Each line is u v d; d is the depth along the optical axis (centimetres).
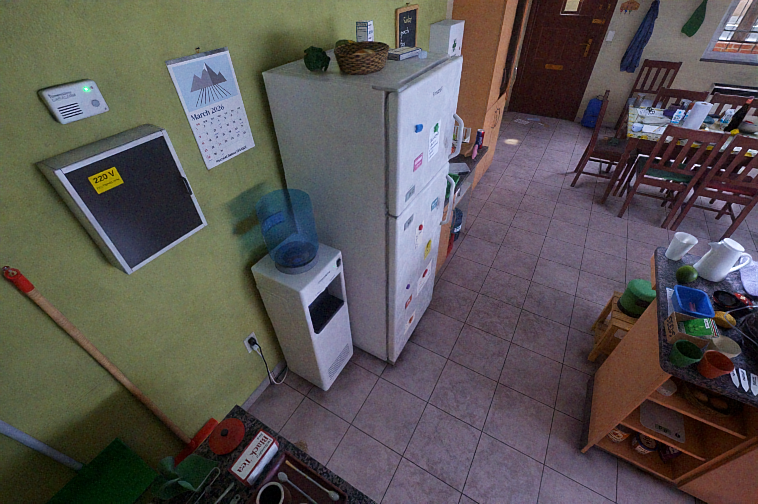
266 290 161.4
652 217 335.3
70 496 121.2
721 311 133.1
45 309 93.7
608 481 169.3
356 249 164.5
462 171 233.1
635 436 169.3
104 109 91.4
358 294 187.3
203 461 102.0
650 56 441.4
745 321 120.5
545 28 479.9
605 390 175.6
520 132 498.4
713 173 280.7
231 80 123.8
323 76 123.3
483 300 258.8
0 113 77.3
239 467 95.7
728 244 140.2
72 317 103.7
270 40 133.4
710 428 147.5
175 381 146.7
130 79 97.1
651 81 455.1
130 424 133.8
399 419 193.6
